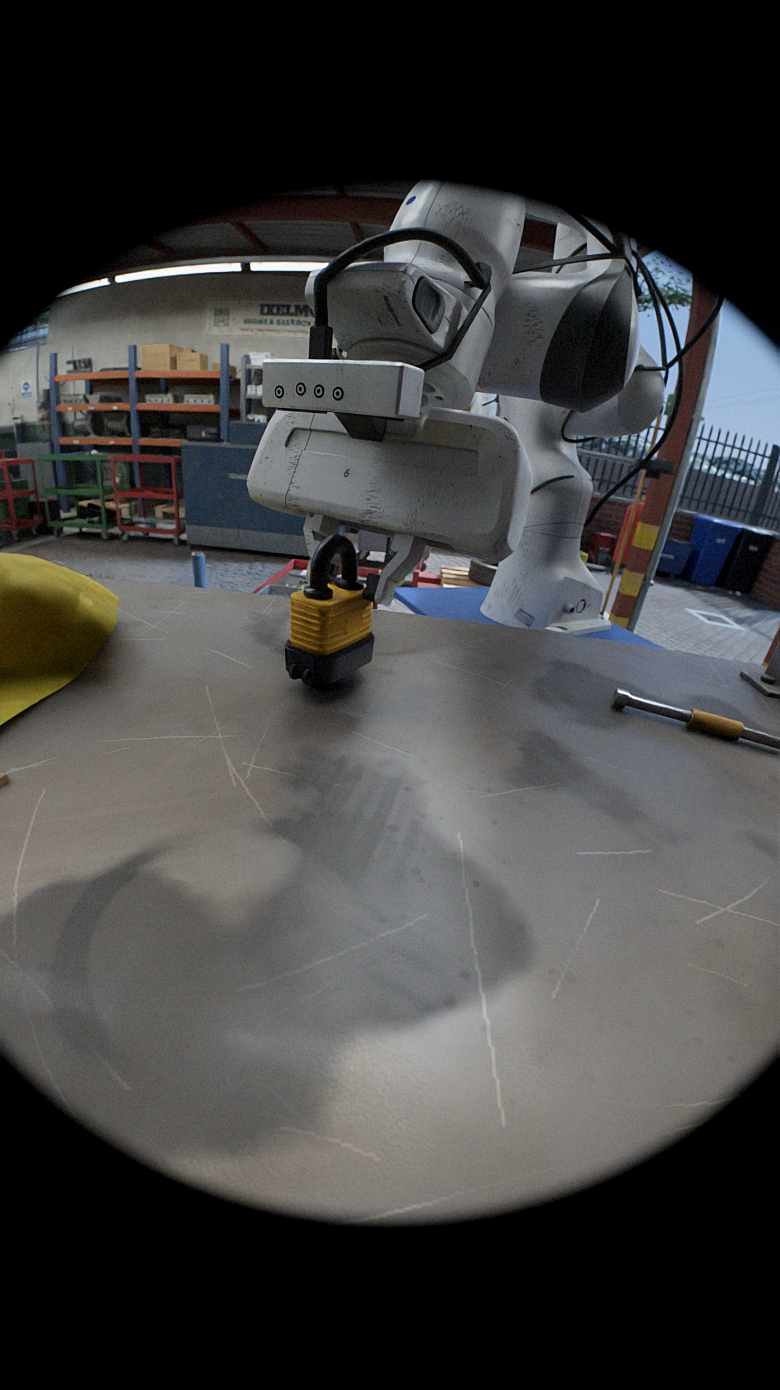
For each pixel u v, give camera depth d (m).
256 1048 0.124
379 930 0.164
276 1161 0.099
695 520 5.855
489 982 0.150
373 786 0.235
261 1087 0.115
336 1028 0.132
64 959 0.137
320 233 4.275
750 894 0.192
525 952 0.162
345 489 0.291
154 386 5.688
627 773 0.269
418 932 0.165
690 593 5.312
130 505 4.681
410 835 0.208
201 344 5.410
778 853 0.217
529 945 0.164
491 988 0.149
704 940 0.169
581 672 0.397
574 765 0.271
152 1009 0.129
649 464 1.610
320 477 0.298
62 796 0.202
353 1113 0.112
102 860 0.175
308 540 0.314
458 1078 0.123
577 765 0.271
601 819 0.230
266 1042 0.126
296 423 0.304
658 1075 0.124
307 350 5.404
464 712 0.312
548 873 0.196
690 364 2.166
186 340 5.388
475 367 0.267
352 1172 0.099
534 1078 0.124
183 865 0.179
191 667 0.327
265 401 0.244
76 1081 0.105
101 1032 0.120
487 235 0.233
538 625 0.682
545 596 0.664
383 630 0.434
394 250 0.247
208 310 5.186
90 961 0.138
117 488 4.407
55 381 4.958
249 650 0.363
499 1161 0.103
